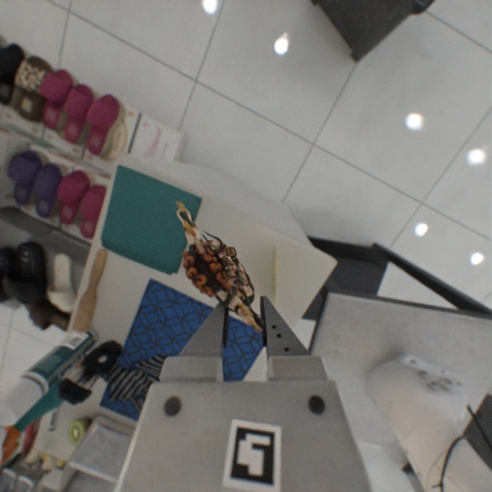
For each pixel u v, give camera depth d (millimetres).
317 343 576
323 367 107
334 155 1098
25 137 993
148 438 77
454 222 1146
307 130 1074
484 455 1231
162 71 1047
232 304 125
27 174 932
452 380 566
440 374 567
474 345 548
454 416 483
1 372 1654
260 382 93
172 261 464
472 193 1103
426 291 1258
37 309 1009
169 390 90
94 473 521
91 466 523
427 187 1108
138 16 995
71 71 1073
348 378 600
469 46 947
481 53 951
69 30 1028
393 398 517
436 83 990
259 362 538
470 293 1244
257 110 1065
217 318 137
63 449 677
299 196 1162
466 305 637
